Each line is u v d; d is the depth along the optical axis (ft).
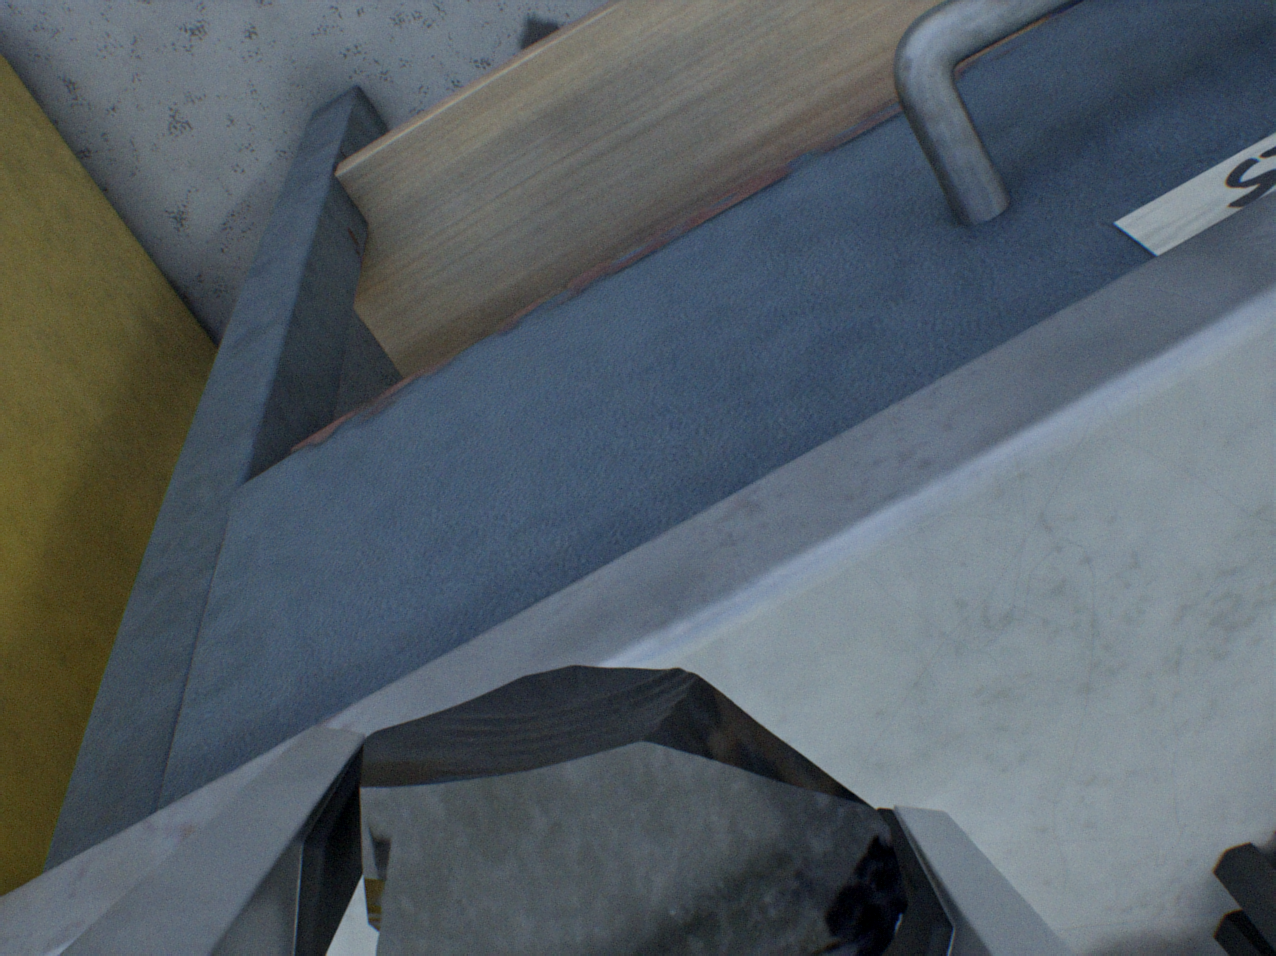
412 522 1.003
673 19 2.473
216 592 1.096
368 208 2.575
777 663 0.673
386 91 3.237
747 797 0.410
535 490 0.942
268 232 2.385
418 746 0.442
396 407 1.199
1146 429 0.636
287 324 1.861
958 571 0.661
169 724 1.101
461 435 1.078
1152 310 0.658
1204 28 0.970
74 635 2.015
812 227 1.043
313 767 0.452
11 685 1.783
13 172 2.690
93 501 2.309
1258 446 0.648
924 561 0.656
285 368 1.763
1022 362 0.683
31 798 1.687
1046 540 0.658
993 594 0.669
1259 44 0.905
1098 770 0.733
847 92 2.572
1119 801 0.746
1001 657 0.688
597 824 0.405
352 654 0.897
